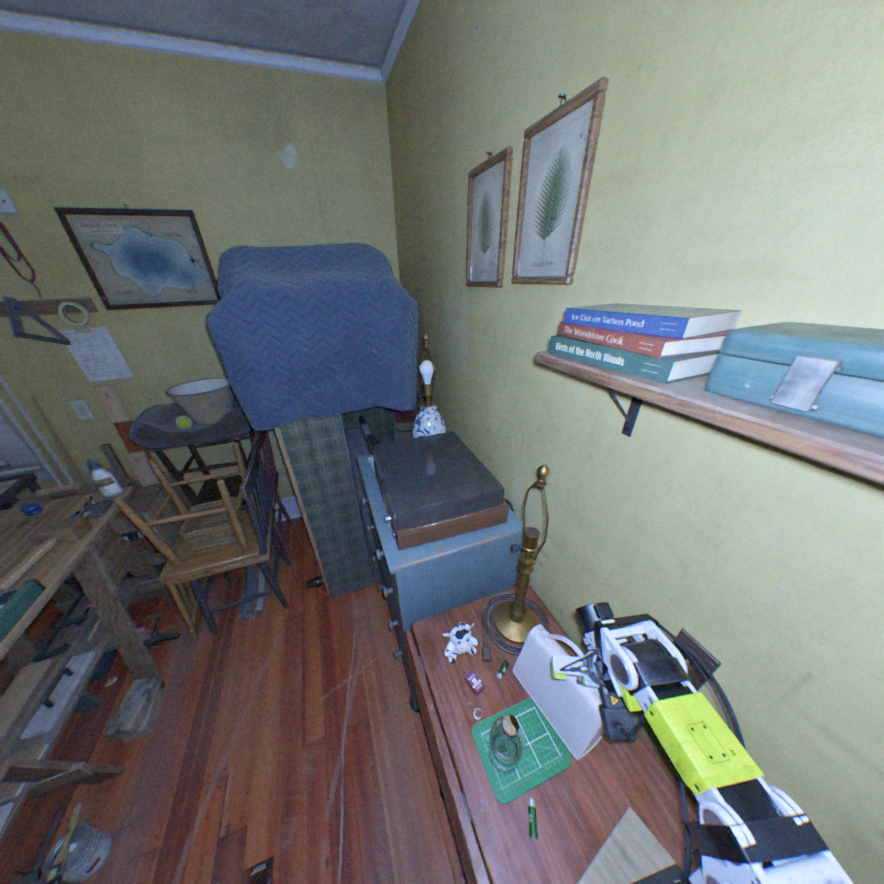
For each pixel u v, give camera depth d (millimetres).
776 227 391
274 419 1196
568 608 966
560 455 858
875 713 394
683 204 477
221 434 1580
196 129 1389
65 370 1622
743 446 467
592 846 551
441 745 693
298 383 1185
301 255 1135
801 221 371
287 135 1493
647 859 530
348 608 1776
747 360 325
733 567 512
